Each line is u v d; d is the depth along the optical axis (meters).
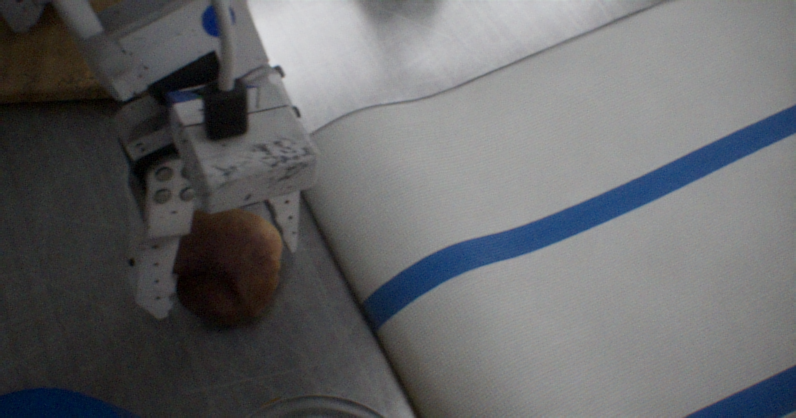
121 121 0.281
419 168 0.354
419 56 0.417
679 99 0.393
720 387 0.316
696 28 0.418
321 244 0.359
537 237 0.352
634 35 0.417
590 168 0.373
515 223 0.354
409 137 0.366
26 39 0.409
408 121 0.375
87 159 0.384
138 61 0.252
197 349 0.333
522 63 0.409
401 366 0.317
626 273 0.343
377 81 0.408
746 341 0.326
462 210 0.347
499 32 0.425
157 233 0.284
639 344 0.326
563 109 0.391
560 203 0.362
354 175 0.351
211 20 0.259
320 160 0.362
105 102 0.402
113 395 0.323
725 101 0.392
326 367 0.329
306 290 0.347
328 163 0.359
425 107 0.388
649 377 0.318
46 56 0.403
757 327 0.329
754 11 0.423
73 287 0.348
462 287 0.320
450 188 0.353
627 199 0.364
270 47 0.421
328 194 0.354
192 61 0.263
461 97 0.396
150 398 0.322
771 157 0.375
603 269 0.345
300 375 0.327
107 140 0.389
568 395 0.302
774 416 0.311
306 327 0.338
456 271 0.324
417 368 0.312
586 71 0.404
